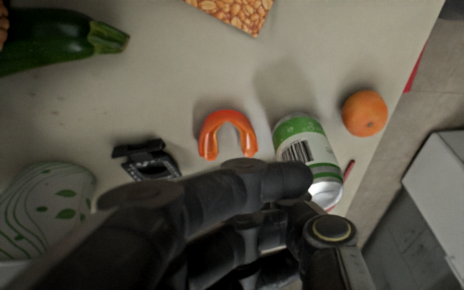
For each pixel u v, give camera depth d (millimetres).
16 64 159
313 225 126
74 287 51
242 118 272
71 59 170
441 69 1407
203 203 96
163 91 237
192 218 92
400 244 2259
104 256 59
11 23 148
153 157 269
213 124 252
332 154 277
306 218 134
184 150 291
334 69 291
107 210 75
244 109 283
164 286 88
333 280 96
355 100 303
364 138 402
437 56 1327
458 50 1354
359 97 304
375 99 305
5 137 214
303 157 255
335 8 243
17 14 150
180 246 92
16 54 154
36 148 230
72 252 58
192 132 279
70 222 220
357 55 289
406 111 1552
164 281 89
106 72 209
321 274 101
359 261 110
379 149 1730
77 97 214
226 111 267
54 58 165
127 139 256
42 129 221
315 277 101
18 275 52
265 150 339
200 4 189
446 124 1828
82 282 52
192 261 101
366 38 278
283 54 255
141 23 195
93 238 63
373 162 1817
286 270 146
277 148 283
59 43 159
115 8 184
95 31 168
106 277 56
